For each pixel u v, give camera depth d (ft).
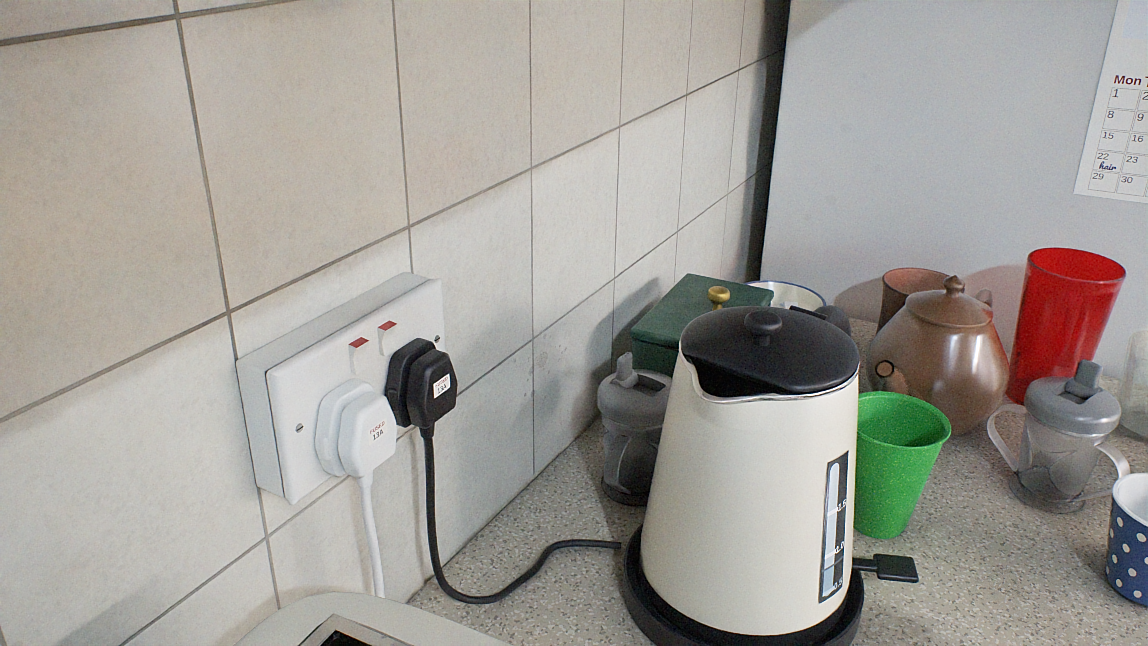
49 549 1.411
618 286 3.020
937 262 3.592
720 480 1.973
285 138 1.630
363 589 2.161
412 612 1.427
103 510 1.480
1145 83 3.028
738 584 2.044
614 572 2.420
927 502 2.701
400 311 1.862
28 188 1.253
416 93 1.911
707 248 3.685
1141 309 3.295
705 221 3.592
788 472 1.941
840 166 3.637
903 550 2.511
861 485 2.483
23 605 1.394
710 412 1.907
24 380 1.312
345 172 1.782
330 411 1.697
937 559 2.480
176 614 1.668
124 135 1.359
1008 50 3.191
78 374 1.384
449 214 2.111
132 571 1.559
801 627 2.101
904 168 3.518
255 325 1.672
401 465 2.178
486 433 2.492
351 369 1.769
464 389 2.343
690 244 3.508
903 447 2.343
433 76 1.946
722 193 3.688
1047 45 3.127
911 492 2.452
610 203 2.825
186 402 1.575
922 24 3.295
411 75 1.884
